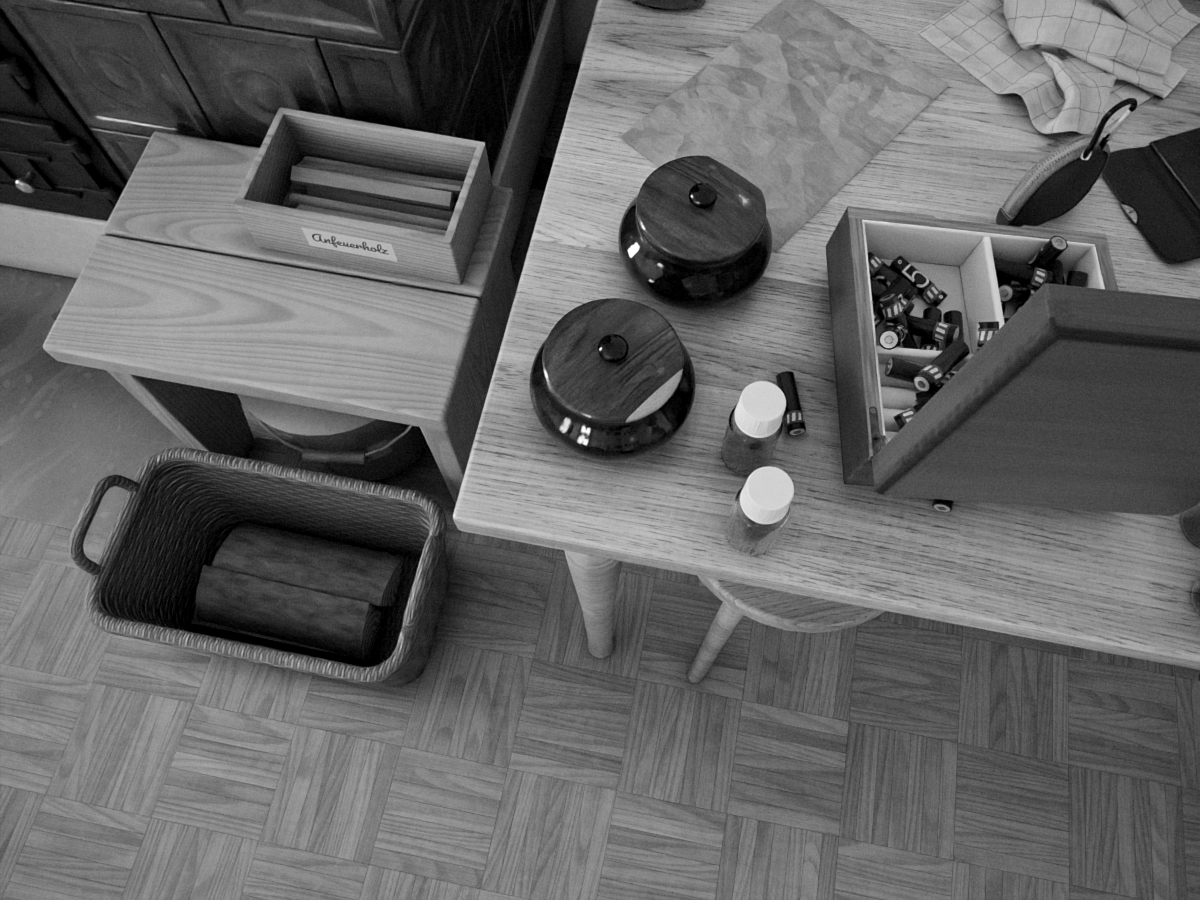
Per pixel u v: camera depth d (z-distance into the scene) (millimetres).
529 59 1598
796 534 658
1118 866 1262
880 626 1396
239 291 1093
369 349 1061
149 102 1174
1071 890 1250
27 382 1555
